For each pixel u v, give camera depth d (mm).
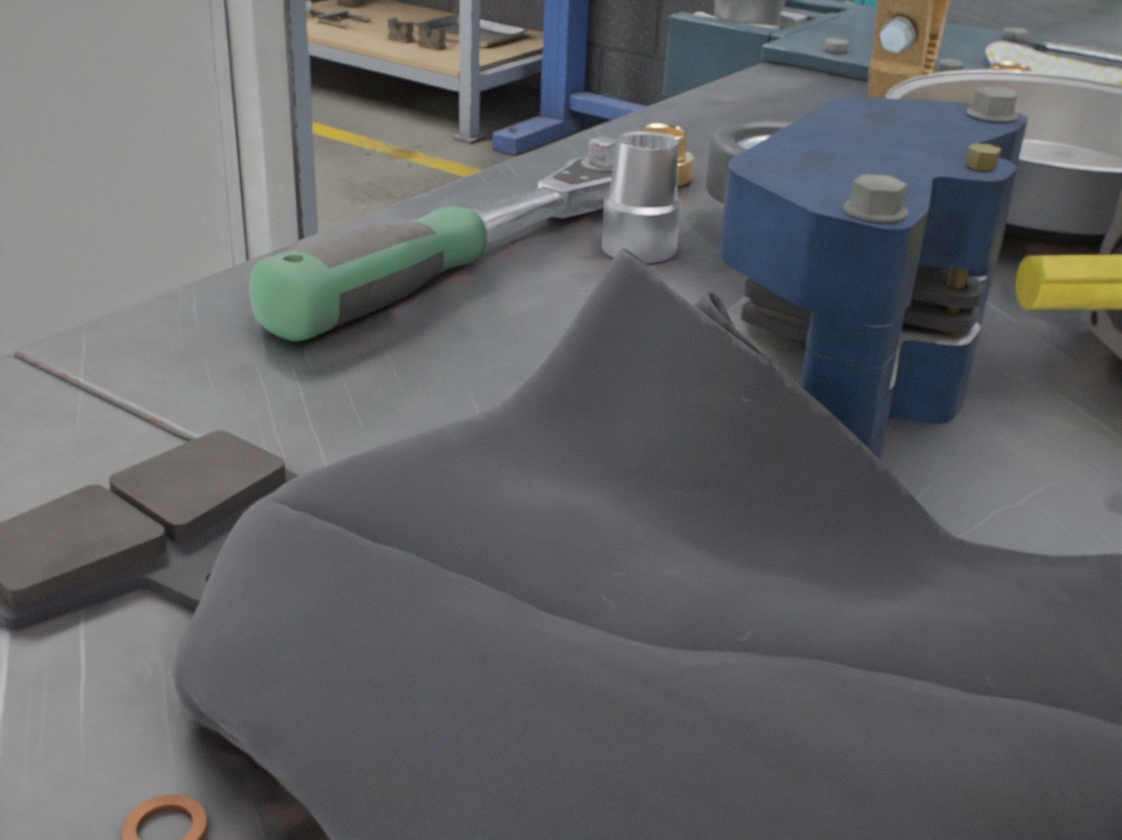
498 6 4010
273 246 1521
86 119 1284
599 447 349
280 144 1479
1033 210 508
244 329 434
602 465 346
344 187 3188
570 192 522
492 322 446
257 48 1404
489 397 399
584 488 340
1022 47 775
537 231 524
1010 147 404
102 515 319
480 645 241
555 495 327
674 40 853
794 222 337
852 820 217
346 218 3003
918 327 392
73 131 1275
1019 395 414
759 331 385
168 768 258
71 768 257
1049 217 508
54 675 280
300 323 417
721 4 850
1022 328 459
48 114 1245
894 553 328
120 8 1279
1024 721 235
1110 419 402
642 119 669
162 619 299
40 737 264
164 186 1396
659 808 218
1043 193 502
